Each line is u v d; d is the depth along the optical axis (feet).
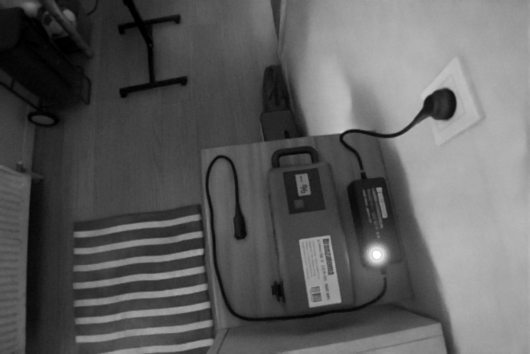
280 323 1.810
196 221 4.574
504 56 0.847
